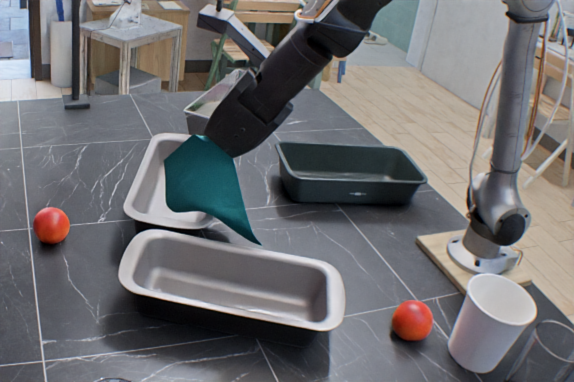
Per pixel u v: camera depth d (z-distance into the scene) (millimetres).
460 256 822
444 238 887
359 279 815
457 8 3916
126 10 3006
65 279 799
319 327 645
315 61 679
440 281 811
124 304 761
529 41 623
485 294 681
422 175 966
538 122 3396
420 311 685
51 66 3742
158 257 807
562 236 2476
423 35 4458
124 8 3014
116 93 3192
